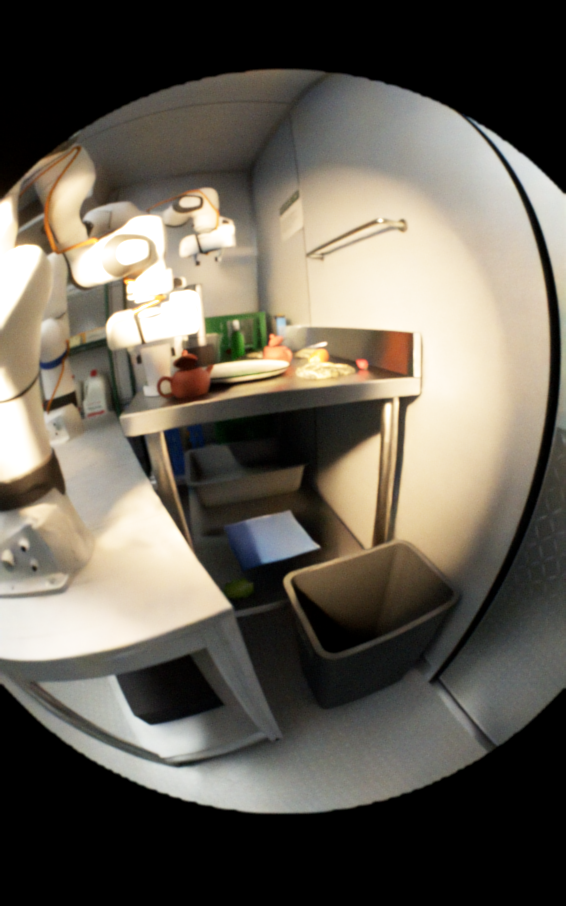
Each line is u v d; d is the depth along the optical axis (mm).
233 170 1535
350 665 501
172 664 605
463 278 450
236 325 1041
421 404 679
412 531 779
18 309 164
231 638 286
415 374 638
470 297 451
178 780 275
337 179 714
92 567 311
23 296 162
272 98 576
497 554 474
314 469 1488
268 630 990
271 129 965
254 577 887
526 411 390
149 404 555
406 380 636
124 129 532
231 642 288
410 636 530
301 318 1309
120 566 320
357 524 1117
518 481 424
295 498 1306
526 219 234
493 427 474
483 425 500
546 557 366
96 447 719
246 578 884
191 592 290
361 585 763
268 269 1642
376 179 552
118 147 728
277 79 330
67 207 269
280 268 1441
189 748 391
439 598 599
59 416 760
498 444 467
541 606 350
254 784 326
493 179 238
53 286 631
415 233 524
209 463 1547
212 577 888
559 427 343
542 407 353
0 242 134
